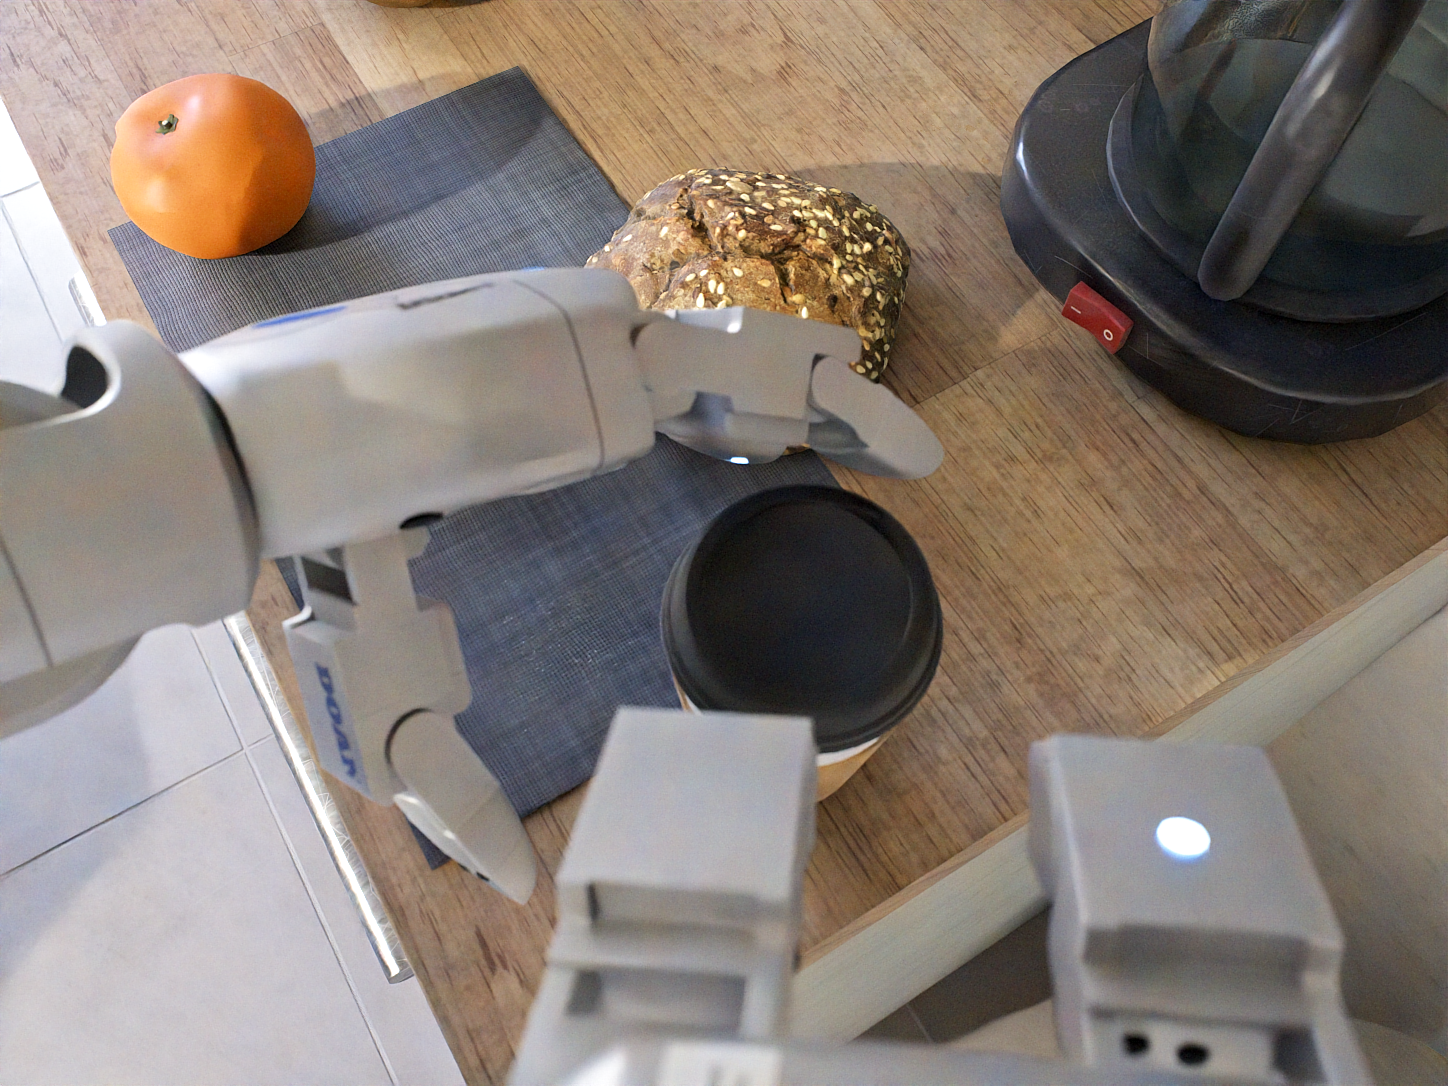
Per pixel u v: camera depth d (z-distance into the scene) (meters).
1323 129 0.300
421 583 0.394
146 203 0.421
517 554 0.399
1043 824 0.162
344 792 0.362
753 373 0.254
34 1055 1.162
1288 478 0.420
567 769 0.366
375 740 0.239
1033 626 0.392
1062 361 0.442
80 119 0.488
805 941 0.345
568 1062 0.119
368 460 0.211
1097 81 0.452
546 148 0.484
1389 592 0.464
